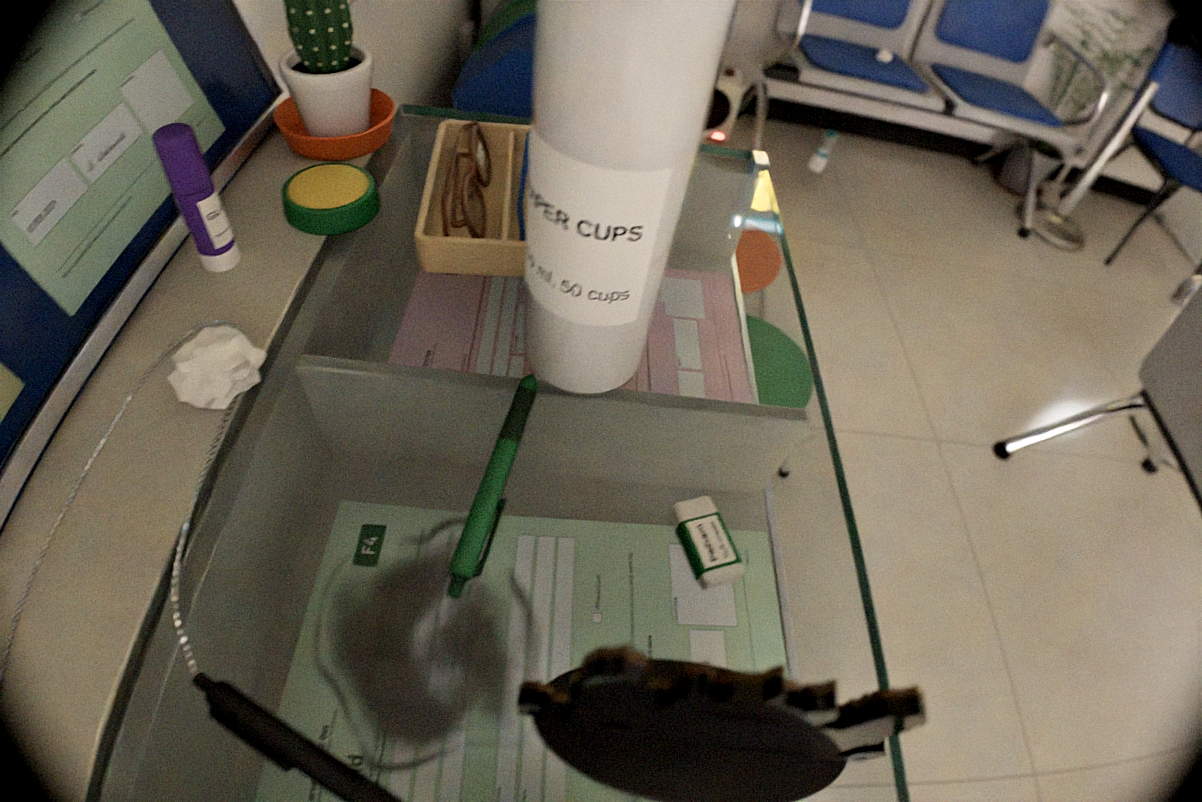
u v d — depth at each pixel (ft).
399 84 3.839
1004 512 4.627
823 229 6.712
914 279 6.382
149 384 1.053
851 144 8.169
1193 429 3.361
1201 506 3.664
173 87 1.249
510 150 1.529
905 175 7.854
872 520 4.420
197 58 1.323
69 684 0.731
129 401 1.025
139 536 0.881
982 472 4.850
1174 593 4.341
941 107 6.173
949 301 6.236
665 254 0.985
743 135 7.836
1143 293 7.094
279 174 1.488
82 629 0.781
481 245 1.274
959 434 5.076
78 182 1.013
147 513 0.906
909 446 4.914
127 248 1.133
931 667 3.773
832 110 8.071
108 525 0.882
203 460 0.979
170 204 1.248
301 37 1.345
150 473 0.948
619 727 0.777
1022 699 3.694
